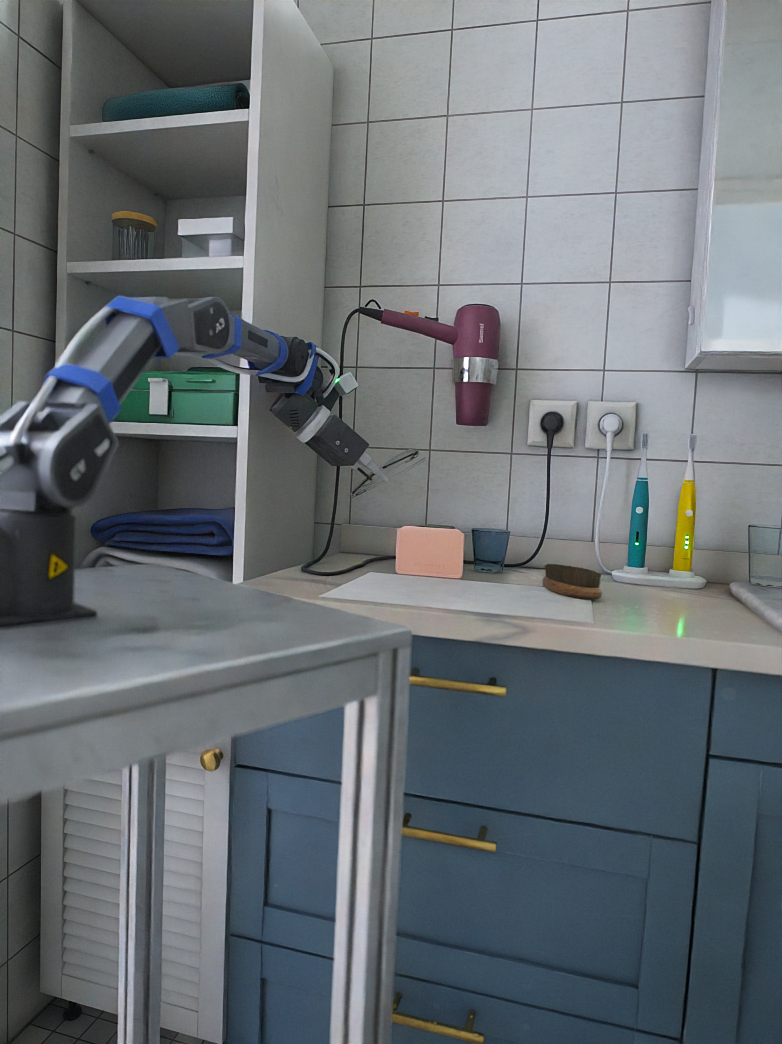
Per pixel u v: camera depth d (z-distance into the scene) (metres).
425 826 0.899
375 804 0.606
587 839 0.846
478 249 1.296
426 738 0.892
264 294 1.130
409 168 1.321
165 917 1.186
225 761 1.129
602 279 1.243
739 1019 0.820
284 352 1.014
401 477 1.358
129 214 1.193
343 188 1.356
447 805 0.890
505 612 0.858
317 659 0.542
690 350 1.156
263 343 0.953
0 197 1.096
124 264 1.149
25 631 0.539
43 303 1.198
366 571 1.144
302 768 0.939
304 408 1.097
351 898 0.629
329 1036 0.960
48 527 0.570
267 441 1.177
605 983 0.850
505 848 0.873
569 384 1.268
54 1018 1.287
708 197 1.073
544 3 1.242
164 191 1.386
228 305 1.367
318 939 0.947
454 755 0.883
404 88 1.315
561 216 1.255
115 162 1.258
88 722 0.415
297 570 1.118
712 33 1.133
